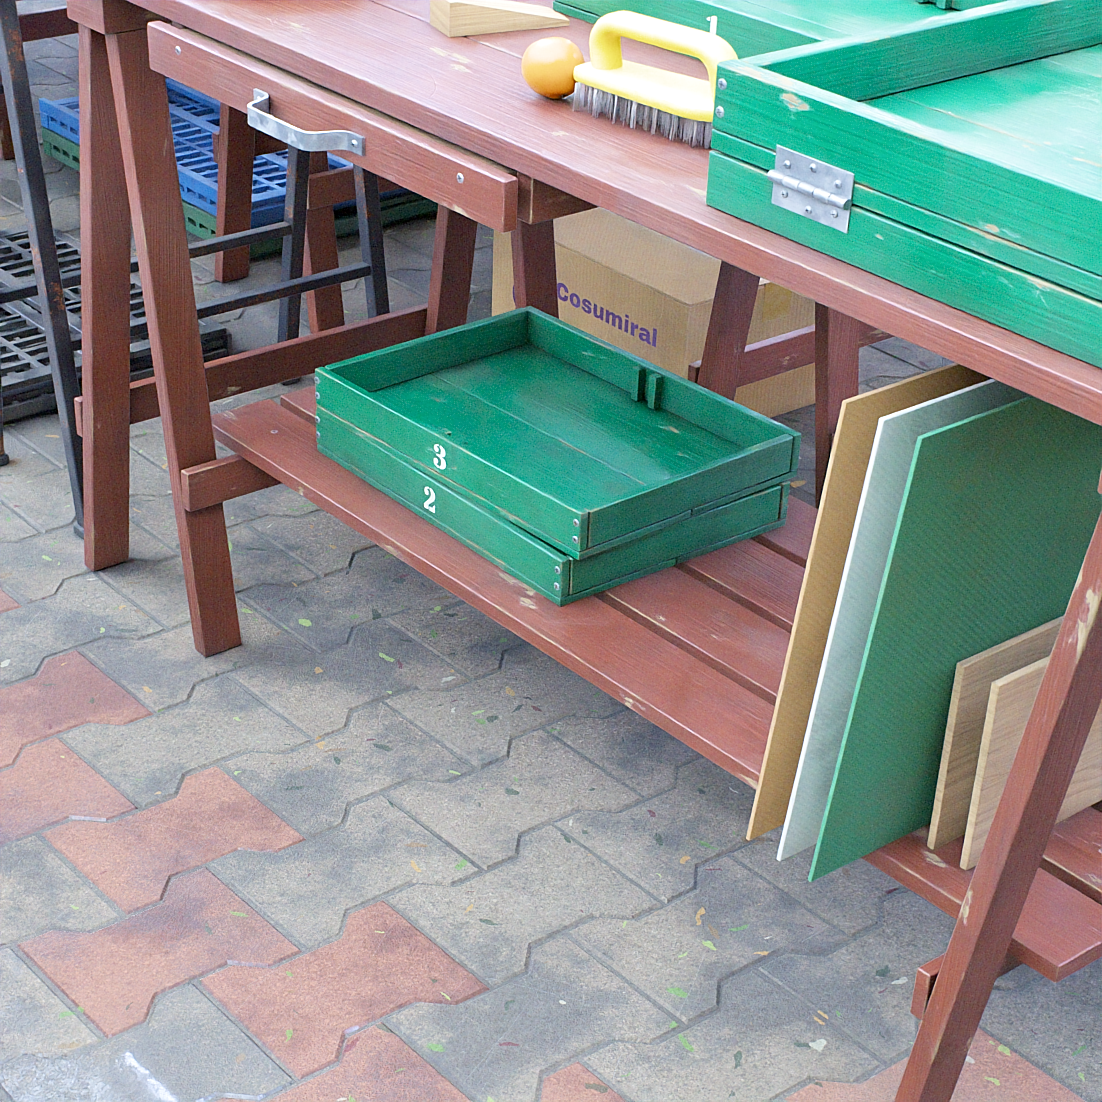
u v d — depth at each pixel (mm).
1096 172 1491
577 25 1951
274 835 2182
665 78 1715
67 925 2055
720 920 2088
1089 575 1416
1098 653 1461
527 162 1675
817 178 1480
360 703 2388
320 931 2058
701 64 1863
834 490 1576
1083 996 2010
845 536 1619
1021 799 1533
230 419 2411
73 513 2735
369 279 2813
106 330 2411
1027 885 1618
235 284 3371
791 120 1482
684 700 1957
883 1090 1896
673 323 2859
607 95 1733
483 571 2143
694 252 2976
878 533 1579
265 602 2565
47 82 4184
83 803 2218
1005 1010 1990
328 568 2636
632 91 1695
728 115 1526
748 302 2529
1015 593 1683
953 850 1779
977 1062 1930
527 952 2040
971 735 1732
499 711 2383
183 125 3701
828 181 1473
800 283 1492
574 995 1990
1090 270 1332
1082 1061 1935
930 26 1615
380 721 2361
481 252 3513
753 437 2234
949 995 1663
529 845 2180
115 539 2601
